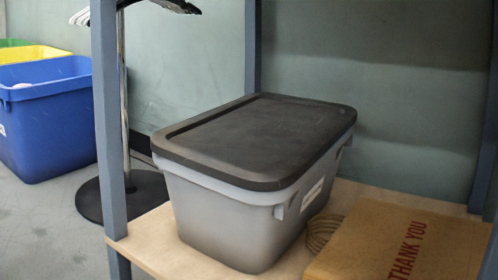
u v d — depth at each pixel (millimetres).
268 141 681
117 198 687
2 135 1267
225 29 1215
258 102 932
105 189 685
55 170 1278
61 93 1272
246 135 716
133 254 642
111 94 681
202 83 1290
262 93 984
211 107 1265
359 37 918
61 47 1969
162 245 674
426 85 799
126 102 1157
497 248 250
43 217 1014
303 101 898
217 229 604
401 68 843
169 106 1407
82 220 1018
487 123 646
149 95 1483
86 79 1337
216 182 567
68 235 935
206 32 1270
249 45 1074
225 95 1223
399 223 613
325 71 984
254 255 563
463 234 532
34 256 824
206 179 581
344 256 544
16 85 1446
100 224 997
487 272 252
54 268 786
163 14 1410
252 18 1064
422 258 498
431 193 774
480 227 538
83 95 1349
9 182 1210
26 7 2278
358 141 917
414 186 806
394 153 848
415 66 818
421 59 808
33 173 1206
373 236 587
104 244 907
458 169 733
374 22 890
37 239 900
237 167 562
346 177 936
